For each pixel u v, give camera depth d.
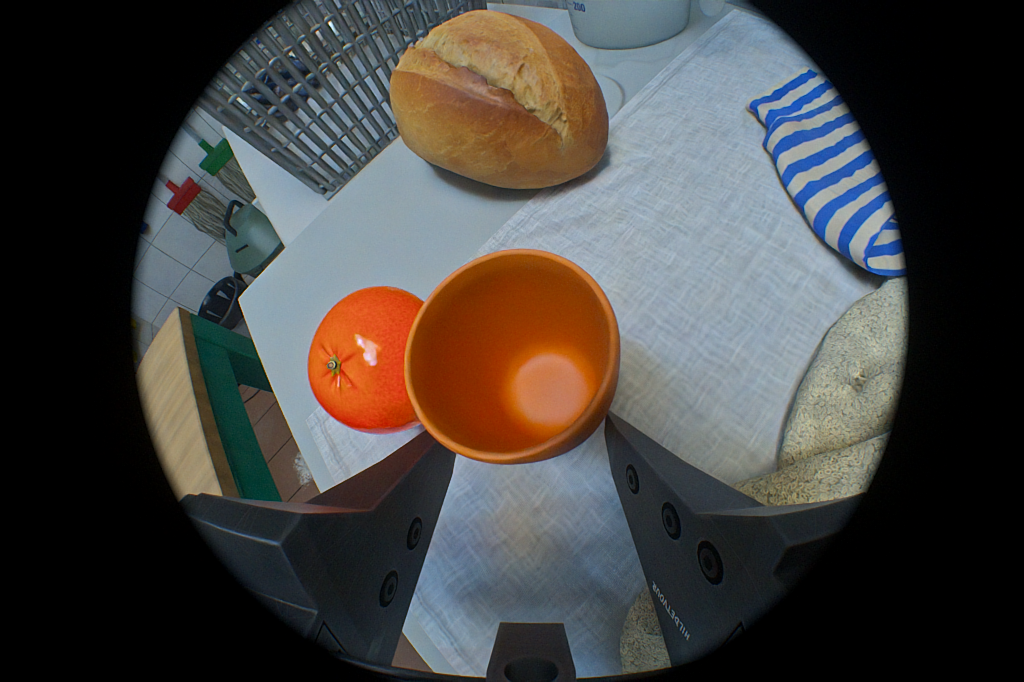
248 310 0.240
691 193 0.173
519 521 0.132
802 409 0.109
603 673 0.100
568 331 0.134
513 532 0.131
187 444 0.202
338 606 0.052
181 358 0.243
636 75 0.227
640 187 0.183
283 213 0.337
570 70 0.154
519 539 0.129
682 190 0.175
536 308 0.126
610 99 0.222
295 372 0.200
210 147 1.194
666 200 0.175
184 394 0.224
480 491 0.141
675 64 0.219
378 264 0.217
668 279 0.157
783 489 0.087
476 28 0.154
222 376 0.270
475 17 0.161
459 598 0.125
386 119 0.308
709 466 0.121
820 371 0.109
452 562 0.132
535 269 0.103
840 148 0.154
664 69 0.220
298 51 0.217
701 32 0.232
